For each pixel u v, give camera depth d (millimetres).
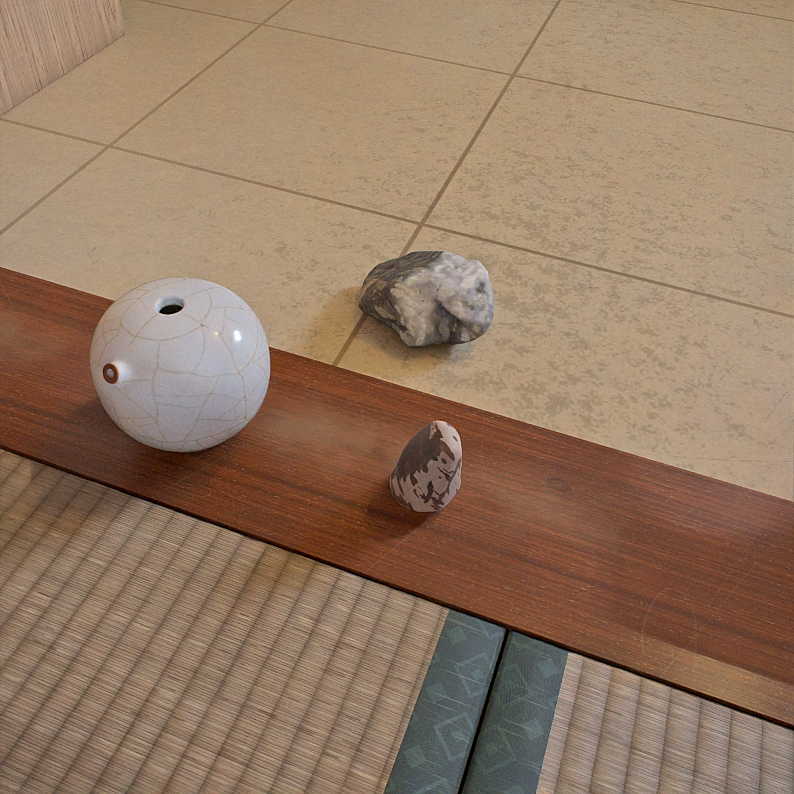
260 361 440
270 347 543
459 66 854
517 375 534
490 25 933
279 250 618
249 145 724
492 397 519
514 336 561
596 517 457
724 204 690
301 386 519
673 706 384
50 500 450
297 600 414
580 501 465
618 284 607
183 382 409
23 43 740
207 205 656
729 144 762
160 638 396
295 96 792
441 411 509
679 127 782
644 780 360
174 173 687
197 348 412
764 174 727
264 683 383
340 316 568
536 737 370
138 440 441
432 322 530
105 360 416
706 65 882
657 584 429
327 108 778
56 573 419
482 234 644
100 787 348
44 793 345
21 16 729
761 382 539
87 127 734
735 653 403
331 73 830
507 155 731
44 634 395
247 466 472
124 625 400
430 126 762
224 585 418
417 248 627
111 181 674
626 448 494
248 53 855
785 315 589
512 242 638
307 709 375
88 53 826
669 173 721
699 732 375
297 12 935
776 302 600
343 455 481
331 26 912
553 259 625
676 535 451
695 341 565
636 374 540
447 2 976
